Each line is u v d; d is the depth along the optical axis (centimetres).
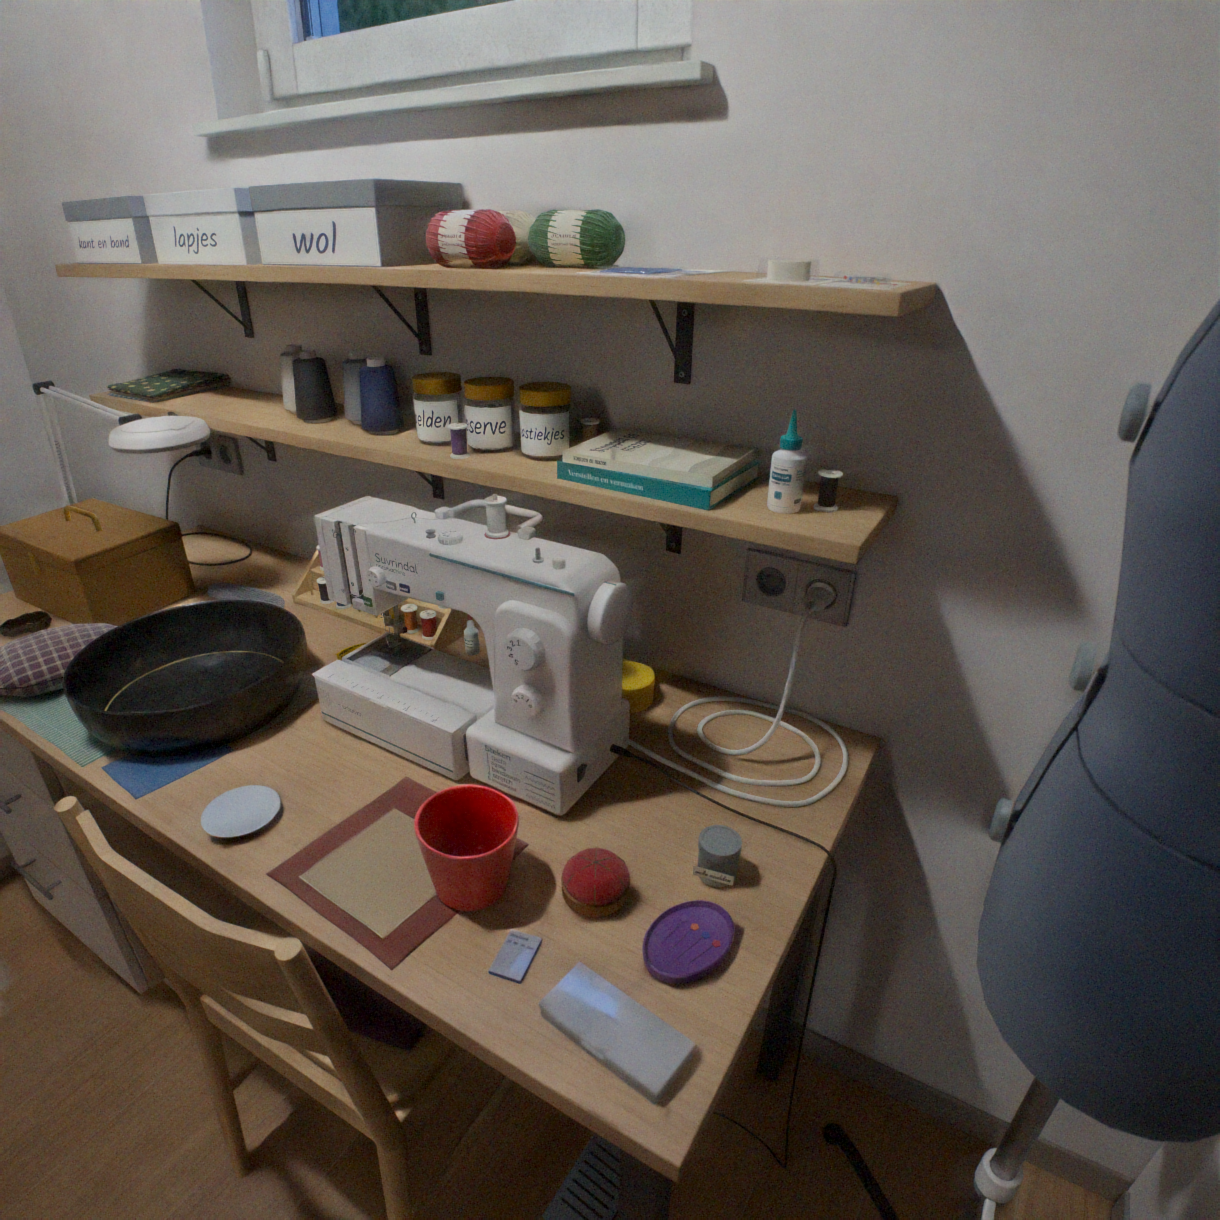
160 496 183.9
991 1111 122.5
